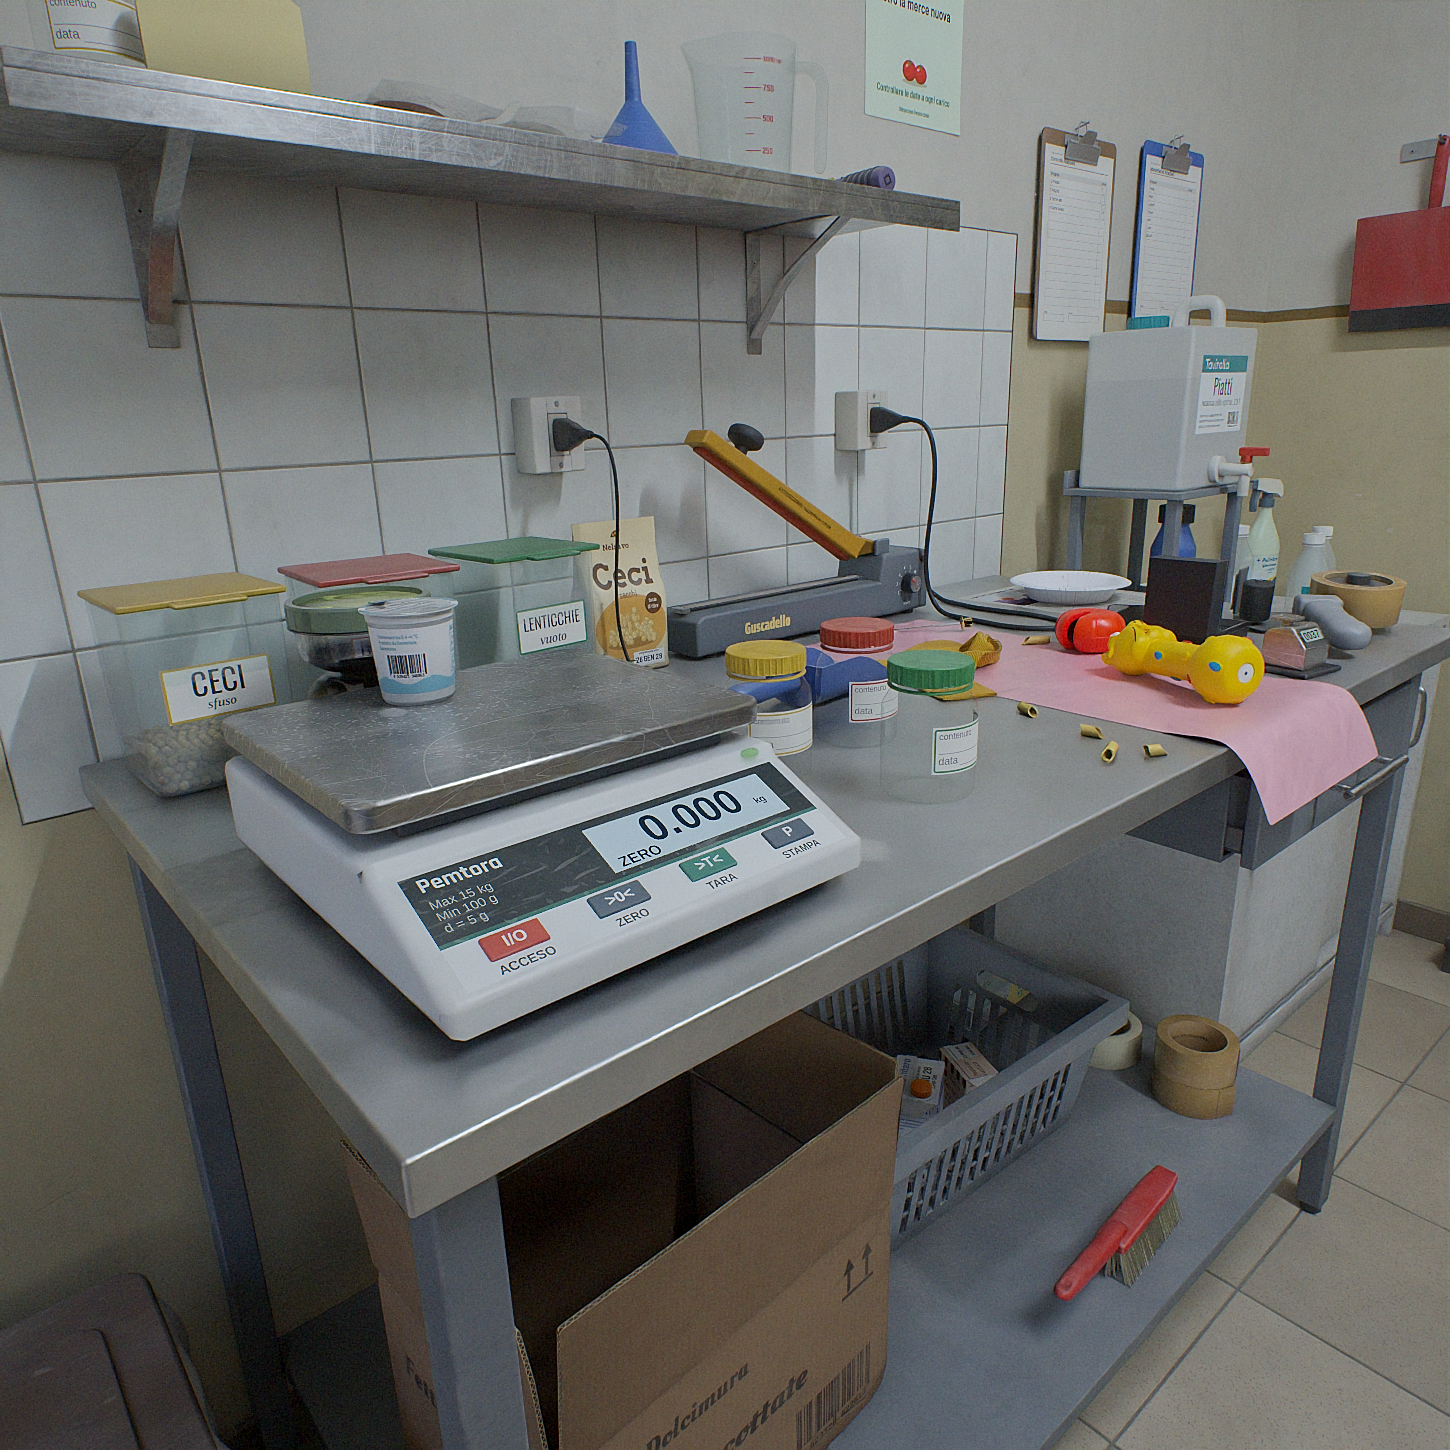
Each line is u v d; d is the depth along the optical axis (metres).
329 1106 0.494
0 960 0.941
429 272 1.066
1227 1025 1.794
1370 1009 2.059
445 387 1.102
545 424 1.138
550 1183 1.095
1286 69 2.131
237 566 1.006
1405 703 1.290
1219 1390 1.283
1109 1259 1.207
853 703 0.895
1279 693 1.028
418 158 0.803
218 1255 1.087
